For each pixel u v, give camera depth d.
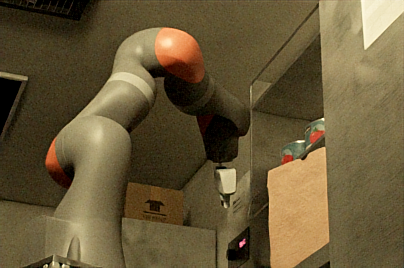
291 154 3.264
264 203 3.331
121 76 2.549
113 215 2.310
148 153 4.708
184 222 4.944
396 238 1.594
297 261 2.350
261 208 3.161
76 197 2.294
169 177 4.962
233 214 3.626
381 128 1.708
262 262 3.374
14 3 3.524
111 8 3.584
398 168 1.627
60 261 2.028
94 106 2.507
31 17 3.649
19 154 4.754
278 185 2.482
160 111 4.312
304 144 3.262
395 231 1.601
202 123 2.996
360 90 1.811
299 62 3.179
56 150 2.399
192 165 4.823
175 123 4.414
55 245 2.215
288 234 2.406
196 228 4.425
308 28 3.675
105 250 2.242
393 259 1.592
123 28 3.705
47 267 2.031
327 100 1.944
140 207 4.485
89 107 2.511
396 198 1.617
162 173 4.919
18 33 3.753
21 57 3.916
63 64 3.959
